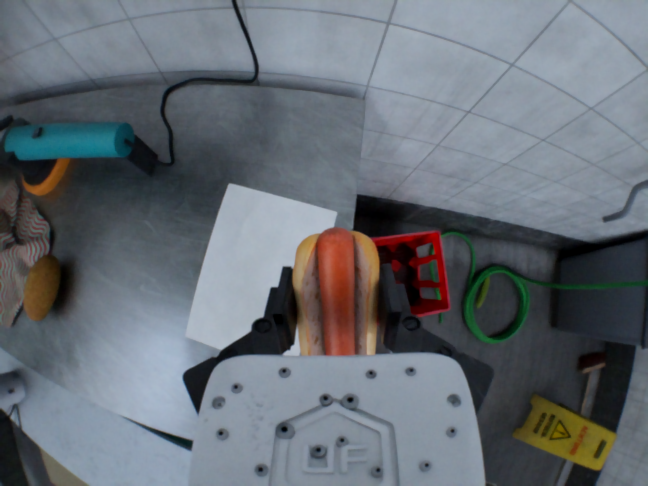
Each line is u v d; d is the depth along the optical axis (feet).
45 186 1.191
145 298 1.233
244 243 1.316
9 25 0.627
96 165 1.311
